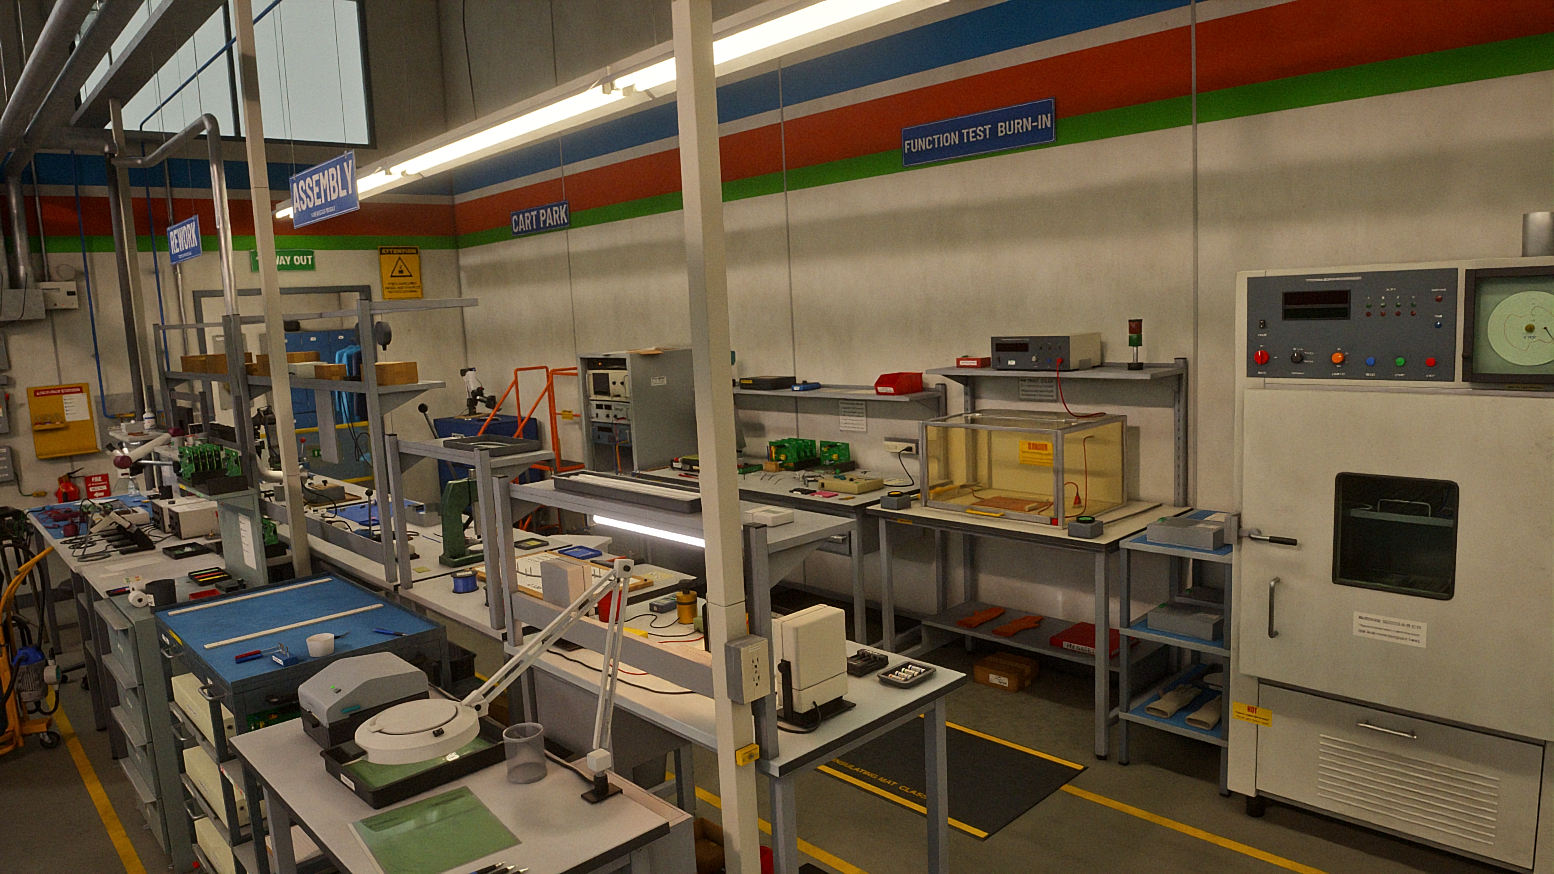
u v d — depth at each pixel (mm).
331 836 1802
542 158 7612
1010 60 4548
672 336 6694
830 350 5633
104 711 4215
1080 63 4295
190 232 4845
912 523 4395
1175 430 4152
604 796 1906
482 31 8054
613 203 6997
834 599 5861
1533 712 2615
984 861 3189
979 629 4557
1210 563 4163
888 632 4584
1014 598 4926
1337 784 3080
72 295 6768
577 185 7303
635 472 5844
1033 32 4441
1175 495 4188
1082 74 4296
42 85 4223
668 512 2358
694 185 1852
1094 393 4461
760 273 5977
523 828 1808
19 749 4365
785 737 2146
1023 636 4431
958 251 4904
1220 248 3963
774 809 2093
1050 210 4502
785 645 2200
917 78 4945
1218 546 3494
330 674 2261
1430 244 3417
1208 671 4082
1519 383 2598
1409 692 2843
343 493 5316
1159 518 3674
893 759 3937
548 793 1940
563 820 1831
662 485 2562
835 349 5604
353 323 10955
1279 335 3044
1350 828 3235
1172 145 4049
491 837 1777
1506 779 2730
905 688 2380
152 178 7154
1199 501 4165
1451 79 3299
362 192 6594
